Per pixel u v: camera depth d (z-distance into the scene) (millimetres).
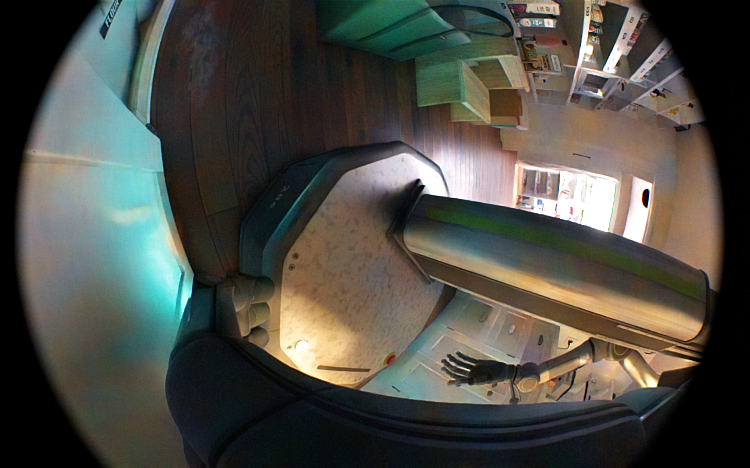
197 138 294
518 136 1626
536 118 1406
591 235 165
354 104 539
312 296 282
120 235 70
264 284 93
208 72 253
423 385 845
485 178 1535
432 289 568
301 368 293
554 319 253
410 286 470
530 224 234
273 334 247
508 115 850
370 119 594
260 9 249
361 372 421
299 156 472
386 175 332
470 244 279
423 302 547
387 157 326
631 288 92
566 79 713
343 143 551
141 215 118
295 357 280
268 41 312
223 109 313
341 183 275
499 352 914
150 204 148
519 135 1613
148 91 125
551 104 1198
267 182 433
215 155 333
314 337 300
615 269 121
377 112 606
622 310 100
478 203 307
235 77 302
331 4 300
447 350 1029
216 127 316
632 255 104
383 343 452
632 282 93
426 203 363
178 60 185
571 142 1196
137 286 81
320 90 456
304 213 249
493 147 1611
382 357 469
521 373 386
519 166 3097
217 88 285
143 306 81
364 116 575
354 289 340
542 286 204
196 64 223
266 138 403
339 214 285
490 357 909
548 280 194
